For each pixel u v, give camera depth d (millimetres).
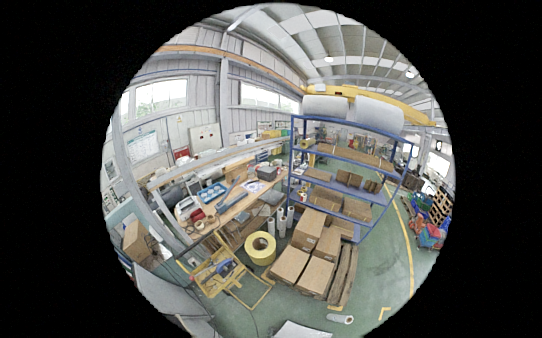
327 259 1074
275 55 3279
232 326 349
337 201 1413
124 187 713
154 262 351
